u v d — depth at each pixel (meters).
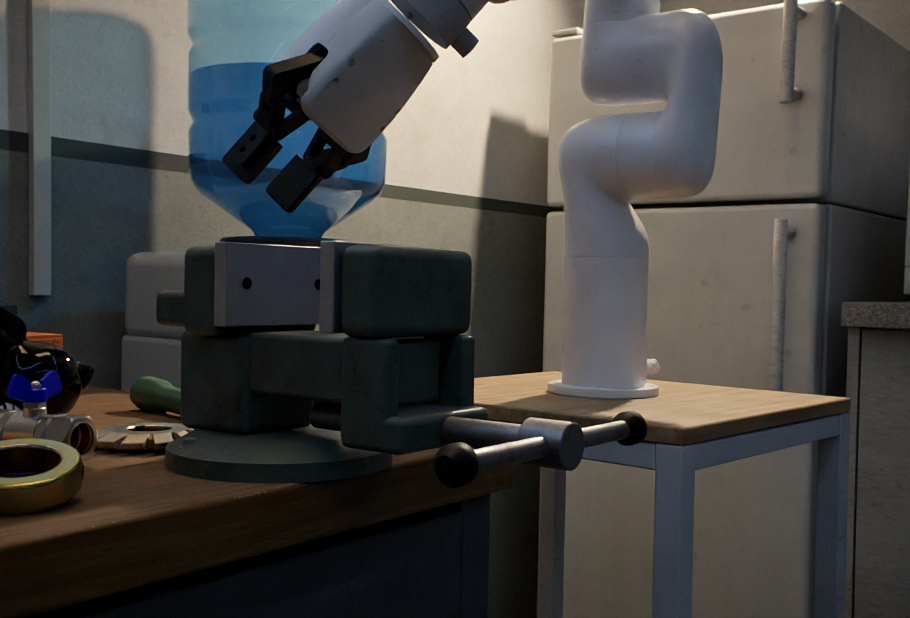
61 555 0.524
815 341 1.759
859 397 1.748
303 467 0.655
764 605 1.812
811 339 1.755
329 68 0.756
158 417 0.945
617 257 1.132
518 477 2.270
